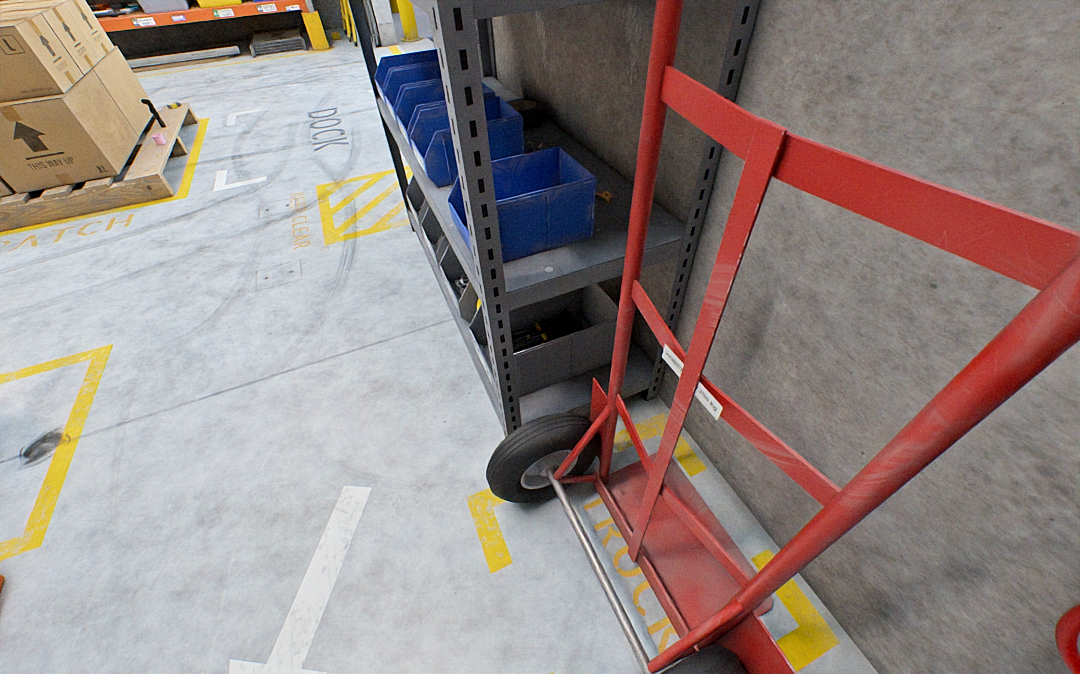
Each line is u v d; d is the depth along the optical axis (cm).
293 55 414.0
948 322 50.9
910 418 58.5
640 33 83.6
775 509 90.8
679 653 65.4
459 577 92.1
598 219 90.4
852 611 79.6
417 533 98.8
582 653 82.2
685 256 87.8
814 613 85.2
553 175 90.5
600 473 100.0
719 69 69.4
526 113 122.9
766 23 59.9
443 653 83.0
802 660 80.2
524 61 135.7
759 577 52.9
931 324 52.6
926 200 24.5
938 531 59.8
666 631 84.1
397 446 114.7
